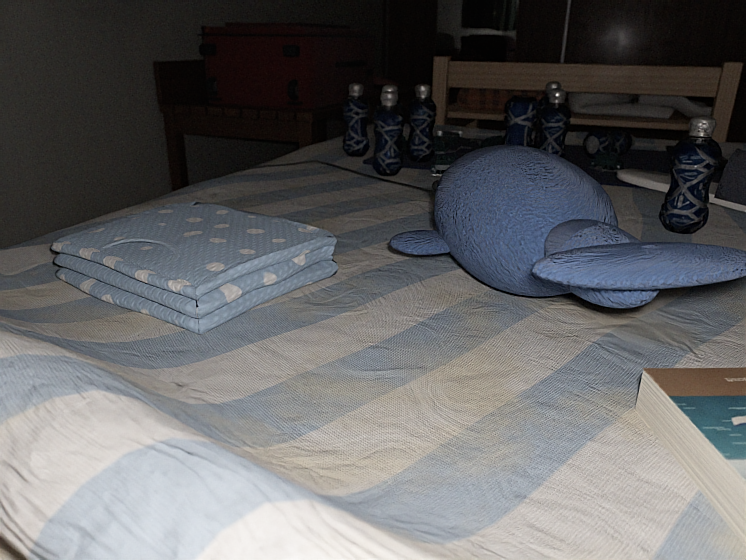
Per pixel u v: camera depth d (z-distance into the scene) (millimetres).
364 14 3157
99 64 1579
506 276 405
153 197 1846
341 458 277
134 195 1769
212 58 1734
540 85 1364
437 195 480
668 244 307
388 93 827
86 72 1544
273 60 1667
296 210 683
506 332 404
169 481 179
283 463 266
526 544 226
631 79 1294
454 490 258
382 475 266
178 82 1827
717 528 242
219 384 335
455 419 310
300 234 482
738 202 689
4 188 1376
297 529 160
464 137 1216
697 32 2929
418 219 654
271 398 325
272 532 160
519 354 376
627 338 398
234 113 1697
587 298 336
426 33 3355
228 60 1718
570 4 3066
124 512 174
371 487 257
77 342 354
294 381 343
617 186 820
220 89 1760
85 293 457
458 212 431
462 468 274
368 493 251
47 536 179
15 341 273
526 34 3172
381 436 296
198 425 271
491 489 260
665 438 290
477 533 229
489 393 334
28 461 198
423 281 488
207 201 715
